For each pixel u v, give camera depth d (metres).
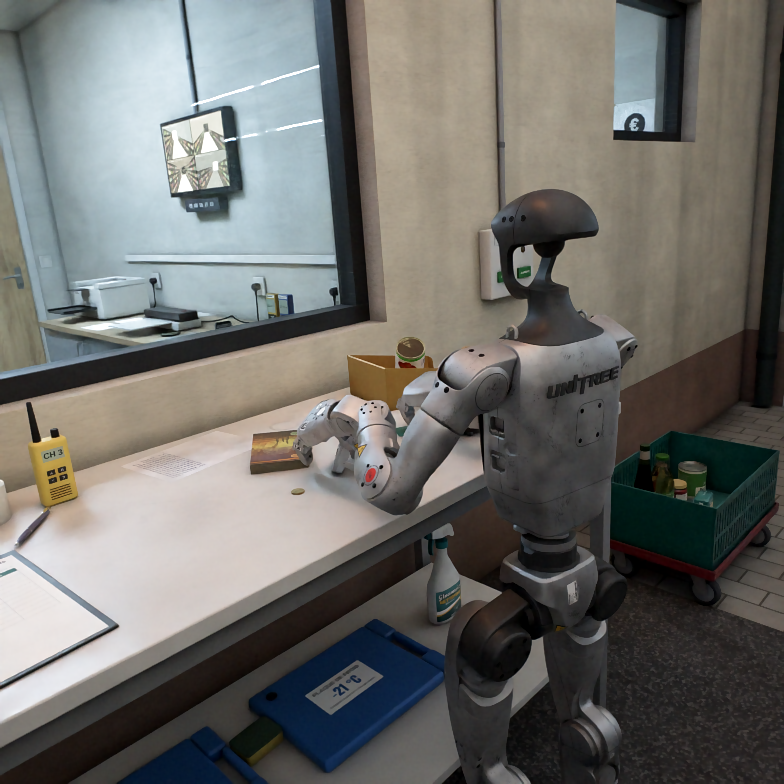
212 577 0.893
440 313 2.059
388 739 1.400
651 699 1.797
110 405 1.378
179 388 1.482
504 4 2.058
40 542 1.028
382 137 1.790
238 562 0.927
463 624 1.031
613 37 2.524
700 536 2.083
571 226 0.864
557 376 0.896
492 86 2.075
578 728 1.209
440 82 1.913
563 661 1.204
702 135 3.209
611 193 2.682
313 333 1.808
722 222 3.544
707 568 2.093
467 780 1.124
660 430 3.365
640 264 2.950
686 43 3.088
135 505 1.138
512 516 1.008
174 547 0.982
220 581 0.882
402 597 1.902
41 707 0.682
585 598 1.046
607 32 2.489
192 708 1.529
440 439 0.876
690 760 1.597
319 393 1.767
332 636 1.751
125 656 0.743
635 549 2.245
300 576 0.904
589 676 1.202
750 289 3.976
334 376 1.795
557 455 0.929
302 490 1.144
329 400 1.129
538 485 0.929
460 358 0.892
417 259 1.953
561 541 1.023
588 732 1.197
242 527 1.030
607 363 0.951
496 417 0.951
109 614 0.825
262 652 1.757
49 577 0.915
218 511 1.092
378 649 1.639
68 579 0.914
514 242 0.908
